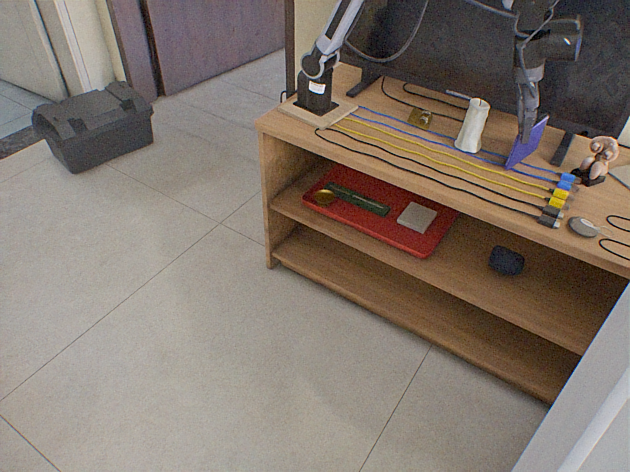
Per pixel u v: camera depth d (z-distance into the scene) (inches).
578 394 26.37
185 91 96.00
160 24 85.52
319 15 57.66
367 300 54.75
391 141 45.07
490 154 43.98
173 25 87.61
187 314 56.30
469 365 52.49
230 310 56.91
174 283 59.67
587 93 40.68
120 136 76.68
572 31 32.64
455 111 49.61
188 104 92.24
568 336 42.48
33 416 46.87
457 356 53.14
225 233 66.49
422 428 47.19
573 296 45.86
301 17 59.22
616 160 43.90
